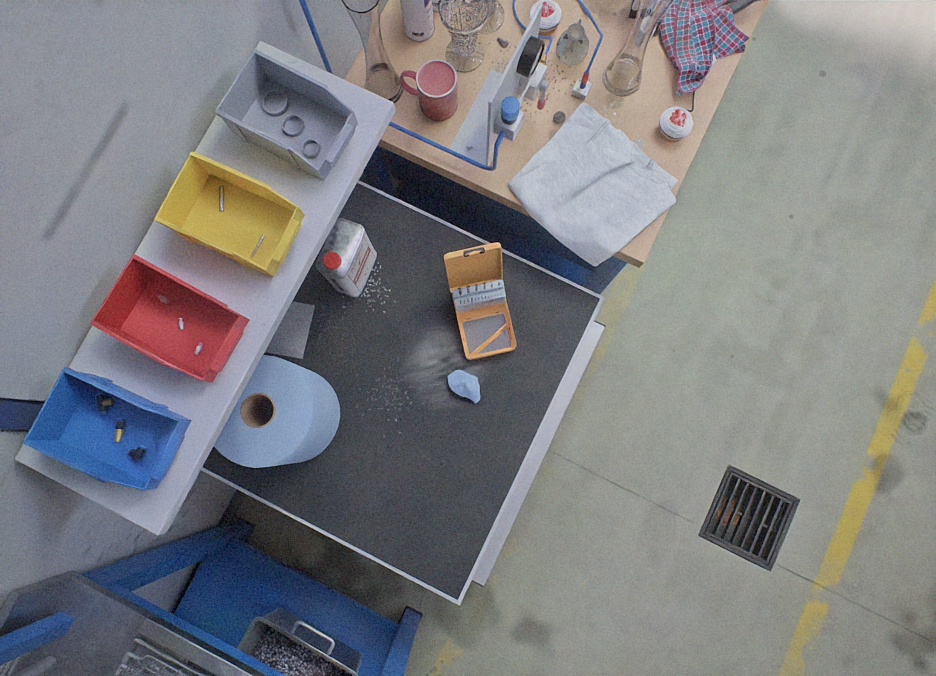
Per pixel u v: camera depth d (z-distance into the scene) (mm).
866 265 2230
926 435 2145
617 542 2094
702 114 1373
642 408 2158
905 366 2179
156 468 893
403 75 1300
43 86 702
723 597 2069
